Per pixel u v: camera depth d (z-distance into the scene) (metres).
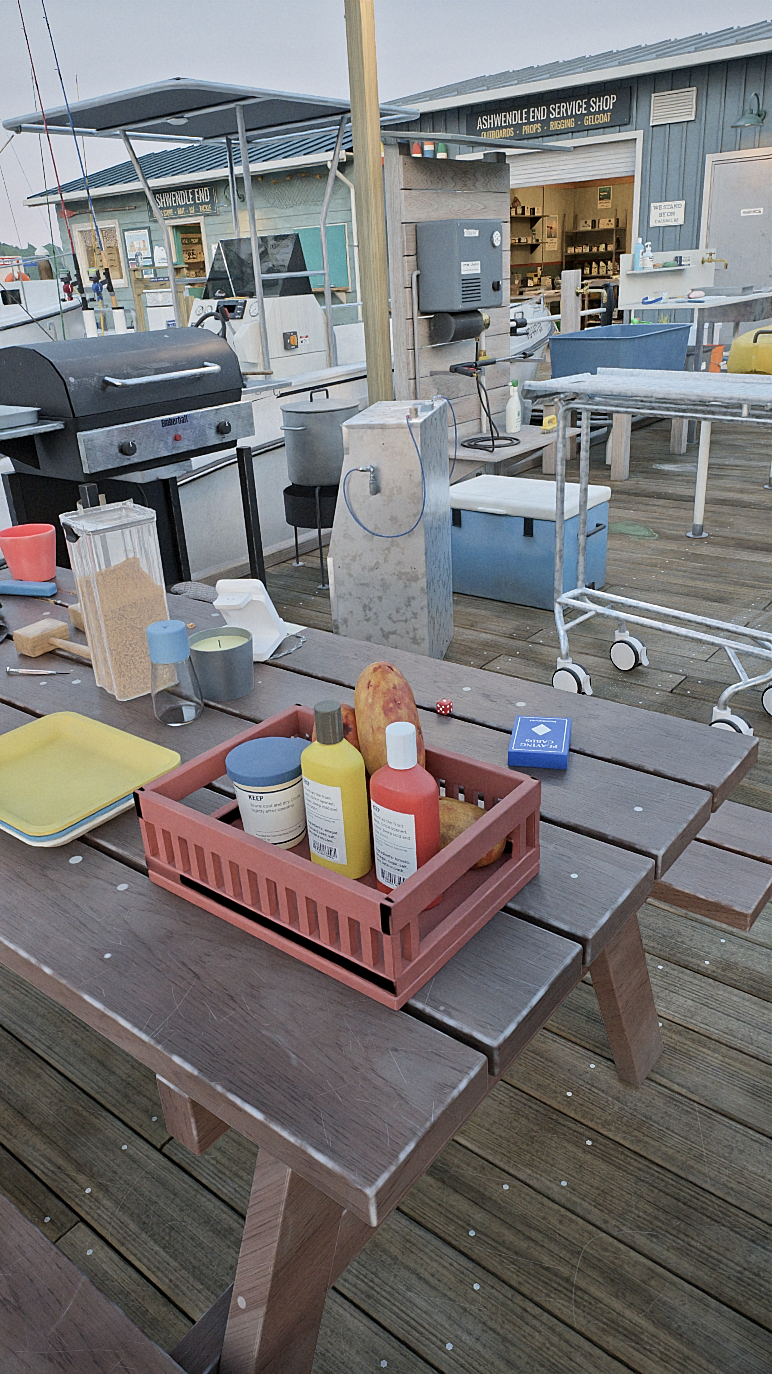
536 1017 0.728
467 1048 0.680
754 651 2.438
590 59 11.839
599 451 6.378
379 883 0.820
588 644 3.248
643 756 1.057
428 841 0.776
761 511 4.730
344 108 5.432
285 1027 0.709
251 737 0.942
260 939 0.804
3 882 0.901
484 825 0.766
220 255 15.020
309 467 3.842
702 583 3.771
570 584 3.551
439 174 4.473
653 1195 1.344
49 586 1.711
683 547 4.238
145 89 4.431
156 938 0.812
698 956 1.792
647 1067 1.526
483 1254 1.278
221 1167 1.425
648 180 10.634
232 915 0.817
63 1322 0.802
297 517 3.933
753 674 2.948
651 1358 1.147
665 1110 1.476
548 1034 1.634
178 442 3.036
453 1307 1.216
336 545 2.878
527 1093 1.528
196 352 3.106
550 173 11.461
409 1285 1.245
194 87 4.390
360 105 3.998
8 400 2.932
